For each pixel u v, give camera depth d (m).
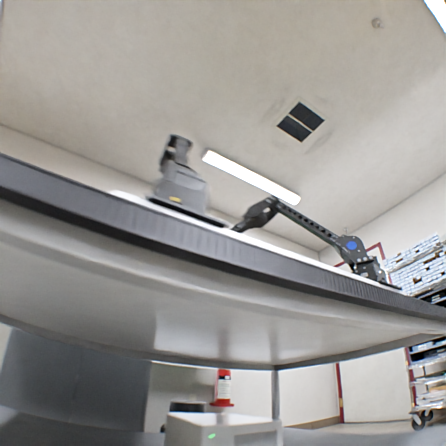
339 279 0.447
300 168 2.576
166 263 0.332
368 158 2.397
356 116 2.025
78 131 2.224
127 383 1.340
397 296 0.546
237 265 0.341
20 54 1.517
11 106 1.910
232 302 0.373
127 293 0.493
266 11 1.403
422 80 1.640
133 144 2.378
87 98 1.943
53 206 0.249
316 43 1.557
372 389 2.332
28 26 1.342
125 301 0.540
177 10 1.406
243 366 1.572
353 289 0.461
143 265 0.313
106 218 0.279
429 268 1.904
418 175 2.513
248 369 1.577
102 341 1.153
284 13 1.404
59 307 0.663
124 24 1.462
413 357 1.763
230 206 3.117
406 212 2.795
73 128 2.192
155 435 1.028
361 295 0.464
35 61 1.596
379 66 1.625
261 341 0.861
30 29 1.366
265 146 2.374
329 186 2.765
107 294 0.510
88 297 0.543
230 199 3.013
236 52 1.662
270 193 2.905
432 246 1.906
